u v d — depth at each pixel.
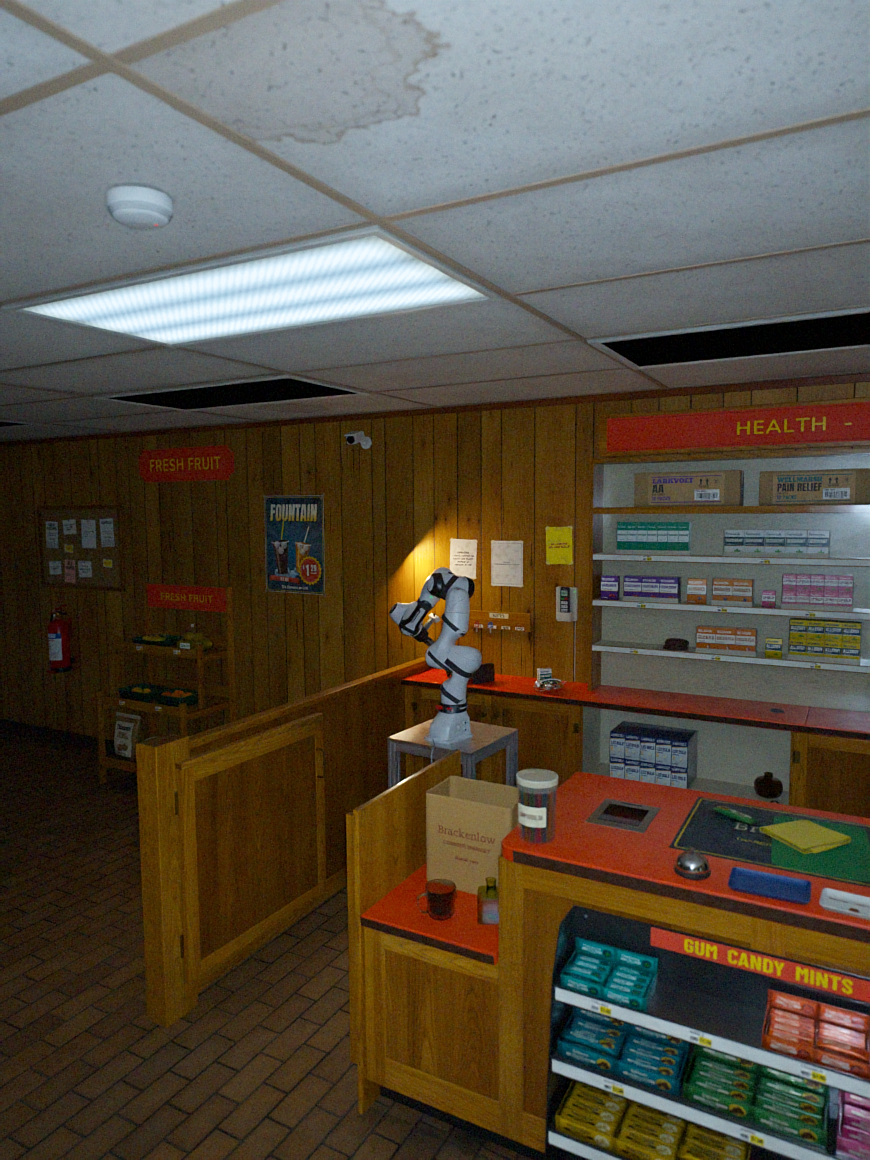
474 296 2.017
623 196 1.399
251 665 5.088
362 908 2.281
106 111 1.093
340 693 3.630
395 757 3.351
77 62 0.972
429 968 2.197
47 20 0.883
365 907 2.295
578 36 0.925
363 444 4.509
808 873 1.859
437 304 2.088
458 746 3.226
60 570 5.916
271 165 1.266
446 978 2.173
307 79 1.012
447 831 2.410
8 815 4.653
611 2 0.864
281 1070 2.517
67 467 5.798
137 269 1.804
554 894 1.986
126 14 0.880
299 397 3.790
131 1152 2.203
